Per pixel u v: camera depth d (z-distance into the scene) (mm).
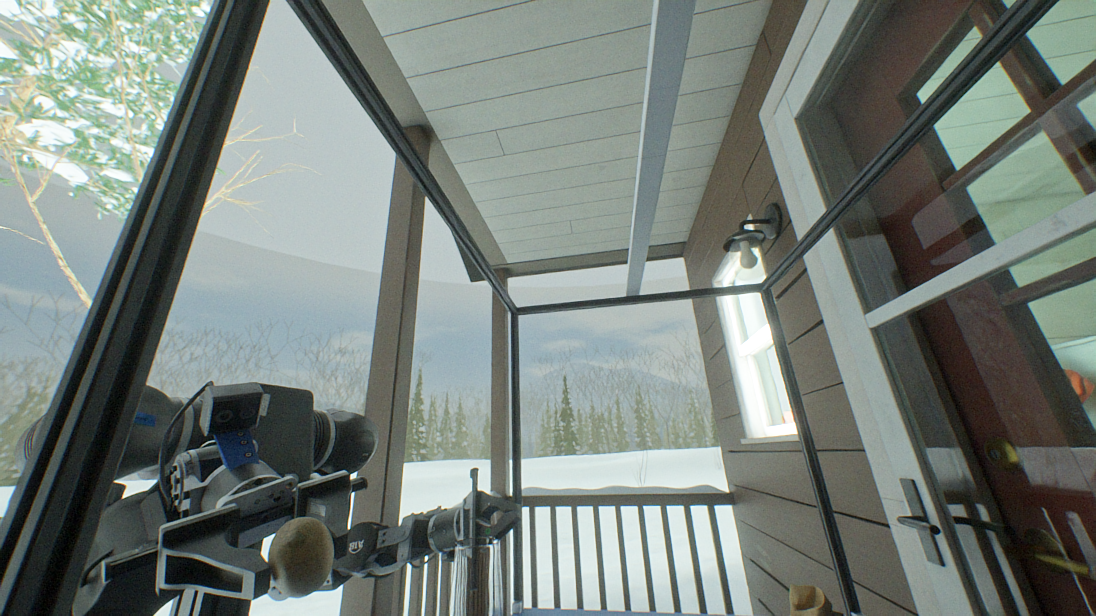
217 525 280
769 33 1144
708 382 2196
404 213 1340
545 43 1206
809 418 1129
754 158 1331
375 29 1152
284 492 335
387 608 986
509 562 2071
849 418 941
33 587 141
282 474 549
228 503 303
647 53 1247
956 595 650
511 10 1114
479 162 1683
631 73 1311
